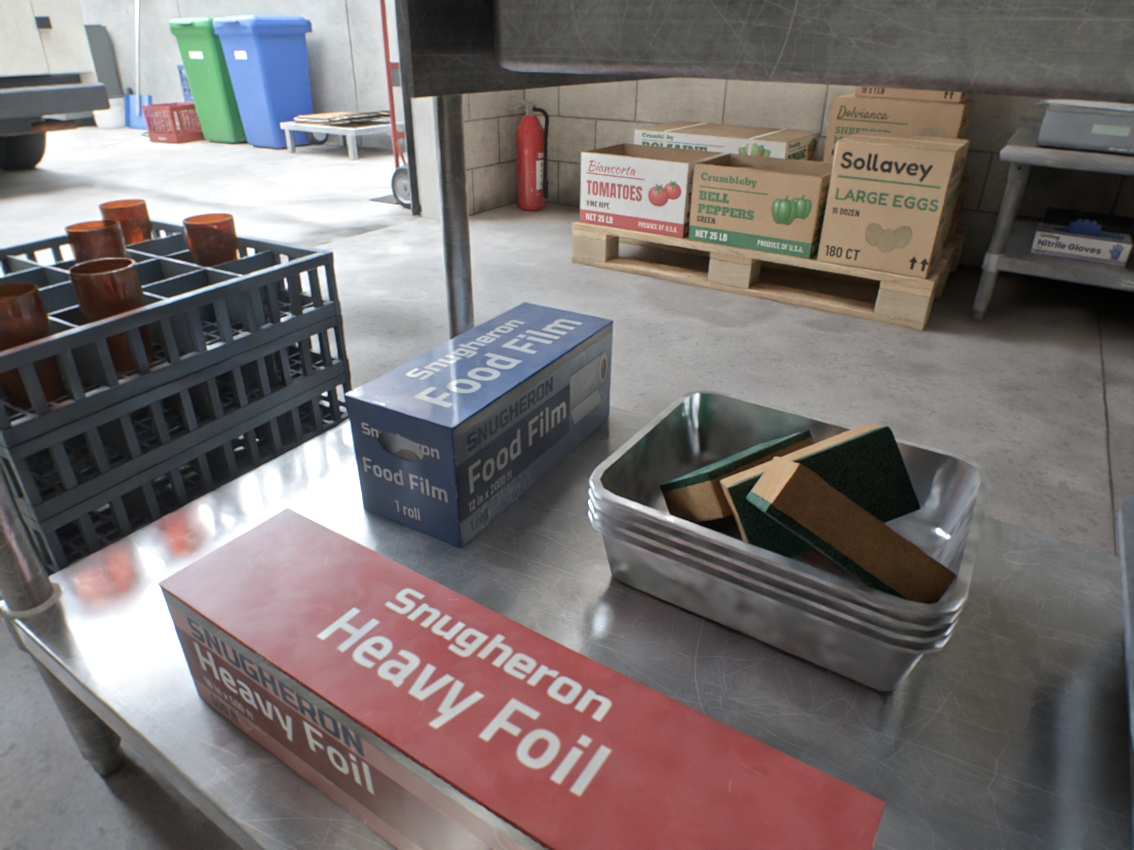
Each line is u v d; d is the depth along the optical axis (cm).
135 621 65.0
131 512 97.2
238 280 95.6
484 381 77.3
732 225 223.2
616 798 37.5
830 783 38.3
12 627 65.7
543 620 66.0
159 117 542.7
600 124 320.8
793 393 165.6
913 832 48.1
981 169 247.7
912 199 191.9
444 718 41.9
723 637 64.2
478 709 42.5
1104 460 140.0
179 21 504.5
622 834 35.8
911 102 218.1
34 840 71.0
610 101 313.8
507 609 67.2
